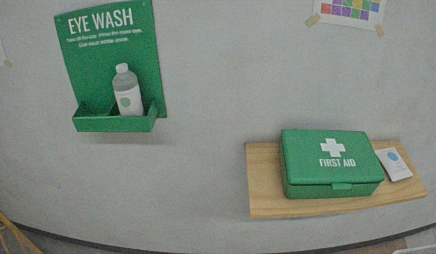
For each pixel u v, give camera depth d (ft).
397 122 2.544
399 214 4.005
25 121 2.592
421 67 2.061
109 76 2.212
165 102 2.435
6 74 2.142
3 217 3.397
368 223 4.095
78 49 2.017
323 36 1.974
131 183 3.255
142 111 2.285
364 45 1.991
